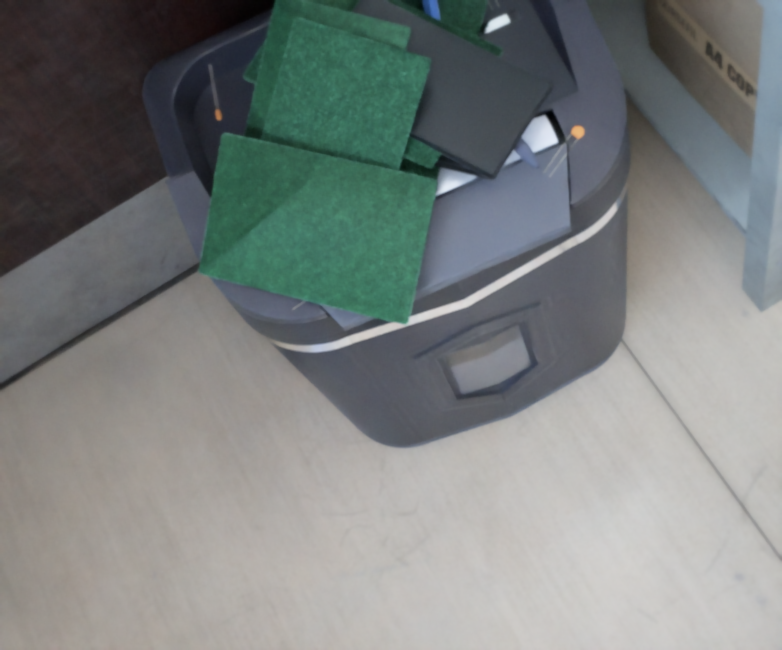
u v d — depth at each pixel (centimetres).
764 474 126.6
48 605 138.8
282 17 97.2
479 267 98.0
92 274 142.5
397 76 94.0
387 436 128.6
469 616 127.6
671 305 136.3
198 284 151.4
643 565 125.7
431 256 98.3
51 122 120.5
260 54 100.3
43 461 146.4
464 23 102.2
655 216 141.0
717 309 134.9
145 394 146.9
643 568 125.5
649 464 129.7
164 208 139.4
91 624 136.7
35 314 143.2
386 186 94.9
